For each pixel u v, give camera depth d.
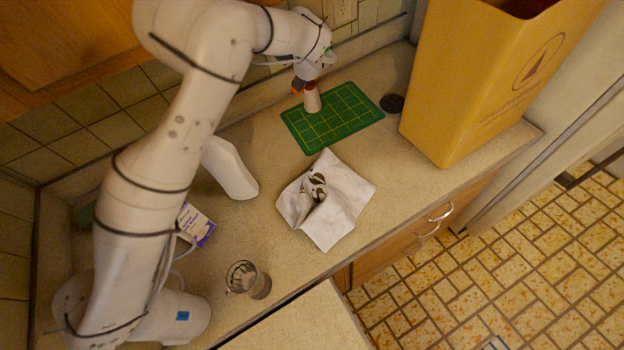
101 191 0.303
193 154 0.307
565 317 1.262
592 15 0.519
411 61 1.008
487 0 0.618
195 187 0.835
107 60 0.393
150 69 0.711
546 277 1.358
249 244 0.714
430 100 0.649
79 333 0.336
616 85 0.601
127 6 0.348
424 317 1.340
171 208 0.324
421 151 0.789
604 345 1.189
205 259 0.709
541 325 1.258
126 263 0.323
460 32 0.490
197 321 0.580
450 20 0.495
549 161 0.820
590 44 0.599
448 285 1.400
